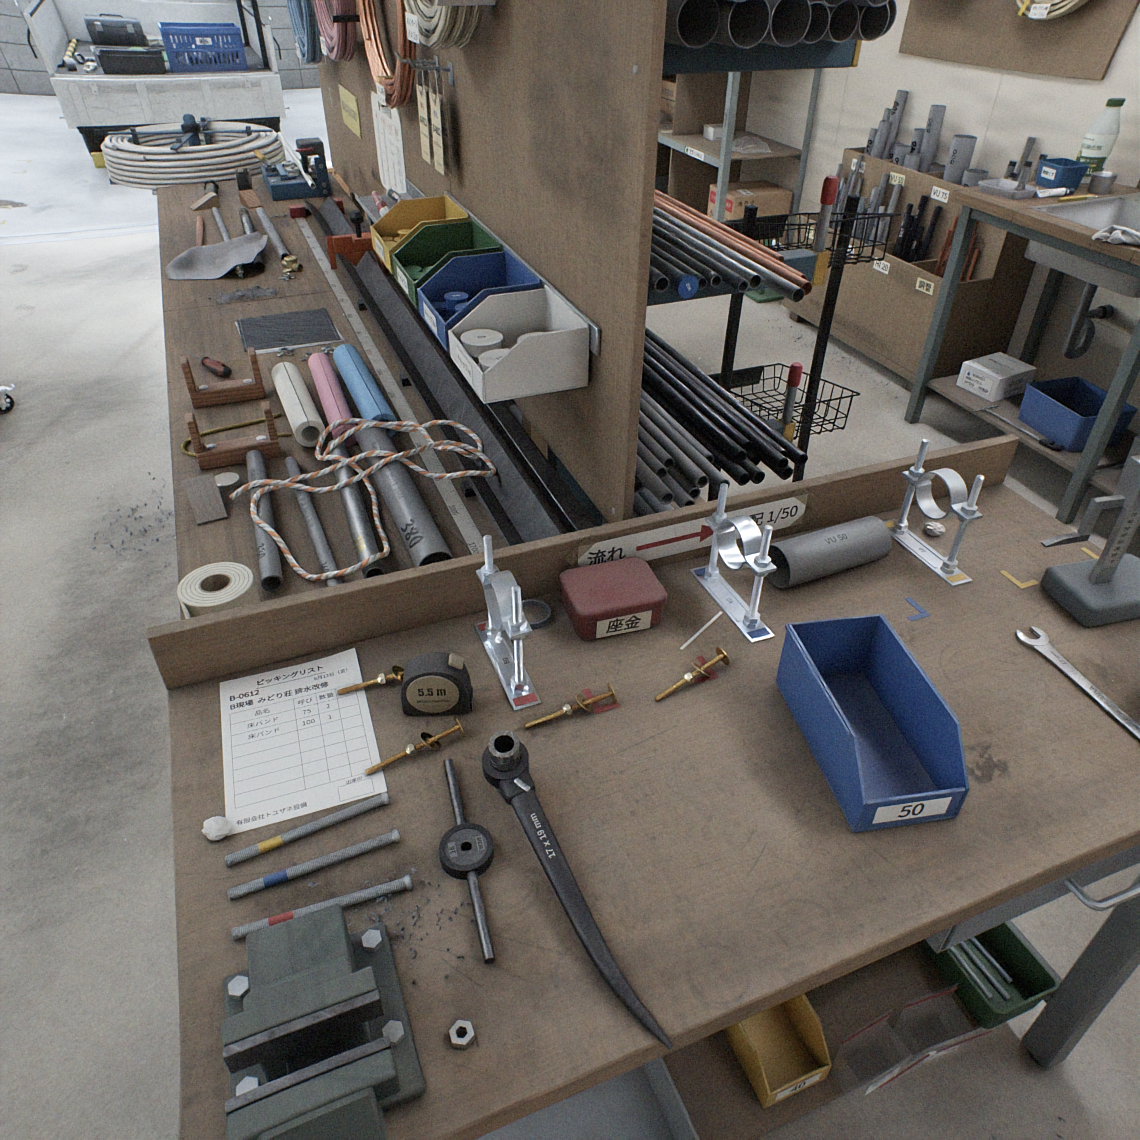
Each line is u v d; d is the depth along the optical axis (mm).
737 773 855
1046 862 778
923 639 1020
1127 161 2850
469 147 1370
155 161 2766
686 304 4275
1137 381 2972
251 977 615
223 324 1763
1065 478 2949
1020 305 3331
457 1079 628
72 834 1764
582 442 1184
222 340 1696
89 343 3799
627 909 737
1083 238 2406
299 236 2260
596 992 680
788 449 1566
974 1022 1304
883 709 921
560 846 785
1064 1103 1394
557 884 730
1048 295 3154
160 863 1712
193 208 2454
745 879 761
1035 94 3094
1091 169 2850
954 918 747
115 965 1545
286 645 966
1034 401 2833
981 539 1188
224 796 827
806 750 880
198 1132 602
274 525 1154
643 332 955
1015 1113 1377
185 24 6265
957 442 3146
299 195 2557
